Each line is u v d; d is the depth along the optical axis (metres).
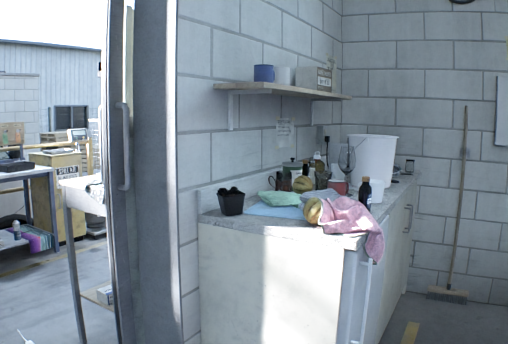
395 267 2.055
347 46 2.736
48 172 3.304
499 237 2.321
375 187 1.593
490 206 2.338
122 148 1.421
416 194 2.605
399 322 2.273
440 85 2.431
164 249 1.400
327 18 2.473
